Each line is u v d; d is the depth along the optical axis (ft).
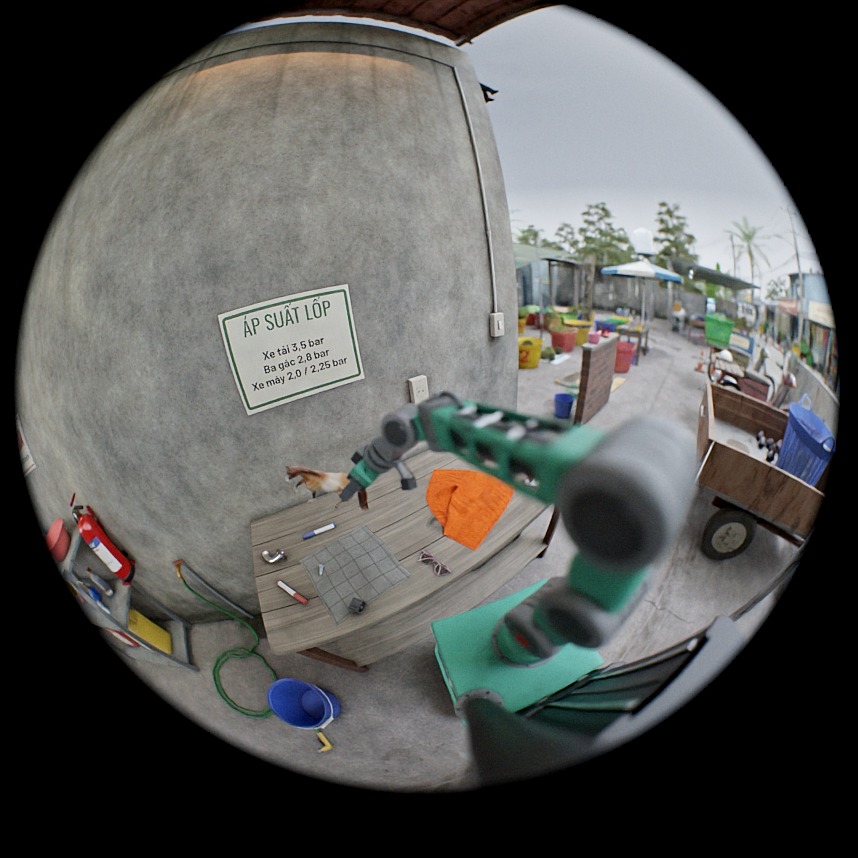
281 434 2.693
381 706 1.497
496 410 1.036
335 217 2.320
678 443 0.361
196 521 2.148
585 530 0.427
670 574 2.432
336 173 2.106
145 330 1.454
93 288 0.767
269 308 2.249
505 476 0.769
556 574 3.639
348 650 2.268
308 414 2.831
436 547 2.305
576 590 0.506
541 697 0.526
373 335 3.027
